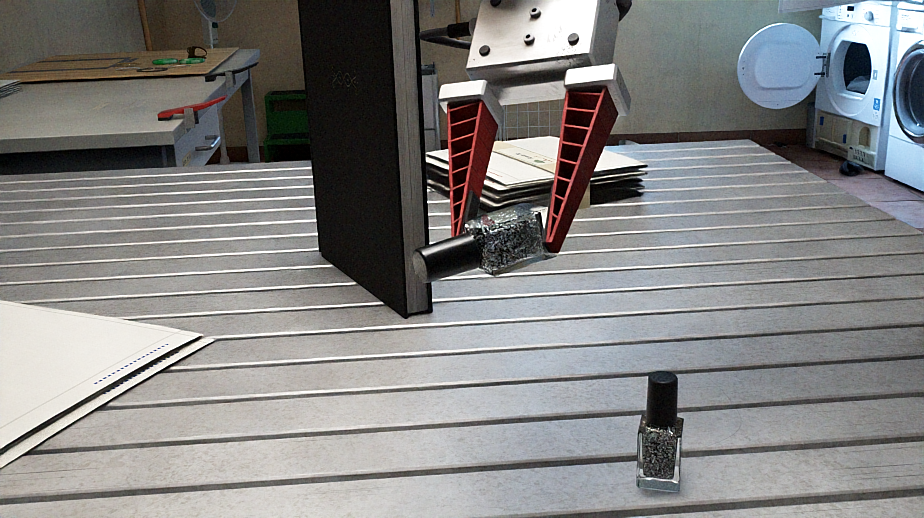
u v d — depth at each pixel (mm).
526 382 694
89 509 547
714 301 825
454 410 648
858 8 4675
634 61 5298
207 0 4825
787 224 1041
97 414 660
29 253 1028
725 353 722
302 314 829
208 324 814
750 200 1136
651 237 1008
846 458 572
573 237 1027
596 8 477
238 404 668
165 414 657
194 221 1129
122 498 557
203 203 1219
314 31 880
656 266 921
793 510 523
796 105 5373
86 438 628
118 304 868
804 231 1010
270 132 5167
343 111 850
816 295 831
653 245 982
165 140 1742
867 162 4731
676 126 5414
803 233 1004
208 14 4826
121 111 1970
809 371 687
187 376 715
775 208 1099
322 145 917
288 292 883
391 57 739
